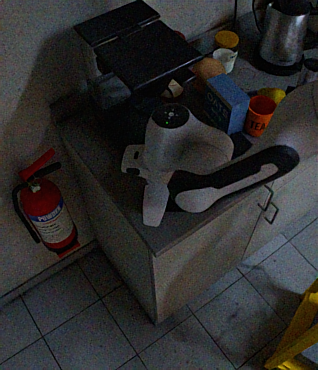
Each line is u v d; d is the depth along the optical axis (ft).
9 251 4.960
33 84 3.416
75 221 5.427
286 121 1.992
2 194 4.151
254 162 2.065
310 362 4.619
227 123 3.540
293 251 6.220
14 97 3.387
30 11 2.915
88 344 5.466
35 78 3.385
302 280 5.952
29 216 4.037
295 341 4.016
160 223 3.217
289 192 4.632
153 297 4.456
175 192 2.372
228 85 3.484
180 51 2.817
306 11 3.666
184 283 4.609
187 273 4.375
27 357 5.357
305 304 5.265
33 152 4.005
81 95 3.781
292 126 1.972
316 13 3.781
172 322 5.635
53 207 4.008
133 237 3.545
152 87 2.845
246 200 3.816
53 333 5.548
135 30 2.901
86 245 6.063
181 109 2.453
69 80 3.636
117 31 2.893
